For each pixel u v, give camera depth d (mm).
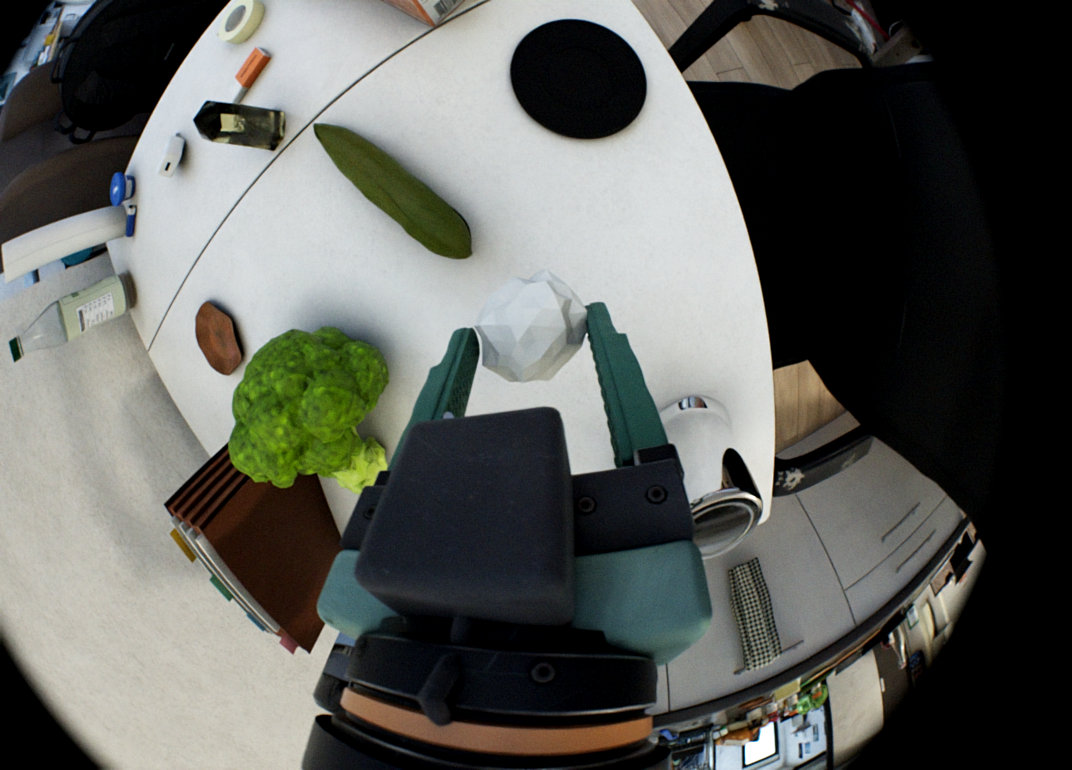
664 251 222
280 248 284
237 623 388
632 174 205
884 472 499
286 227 274
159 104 230
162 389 450
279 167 250
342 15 181
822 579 471
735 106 306
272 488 315
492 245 249
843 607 341
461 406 141
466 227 225
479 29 178
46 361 225
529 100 192
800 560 583
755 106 292
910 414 165
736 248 205
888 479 467
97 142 247
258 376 211
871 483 527
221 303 327
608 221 224
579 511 63
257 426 193
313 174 249
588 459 310
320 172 247
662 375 261
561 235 235
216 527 229
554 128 198
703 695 454
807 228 348
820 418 903
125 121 316
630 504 60
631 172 205
